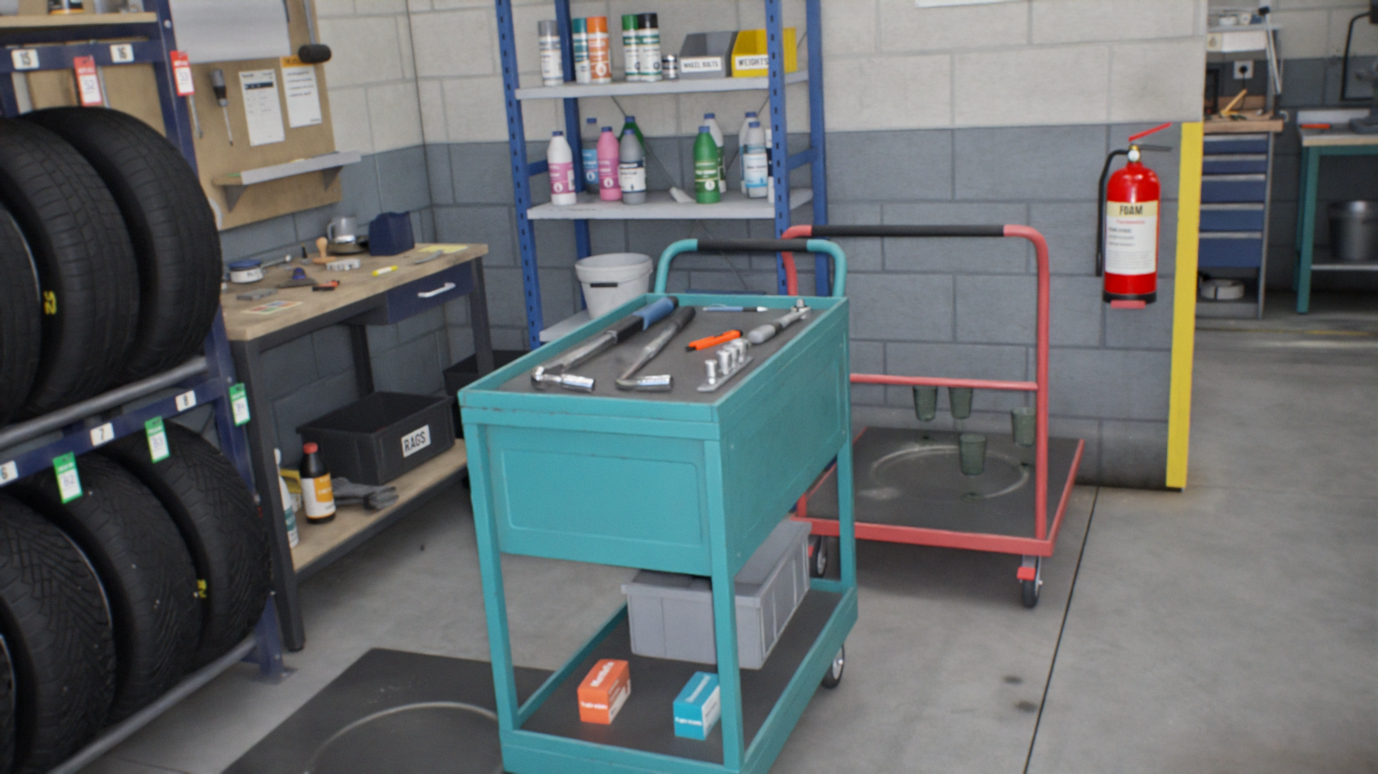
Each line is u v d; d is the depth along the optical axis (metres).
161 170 2.624
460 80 4.422
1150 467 3.892
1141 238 3.554
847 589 2.838
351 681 3.060
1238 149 5.627
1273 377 4.944
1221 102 6.181
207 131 3.543
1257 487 3.878
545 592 3.485
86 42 3.152
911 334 4.061
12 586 2.358
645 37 3.784
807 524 2.825
